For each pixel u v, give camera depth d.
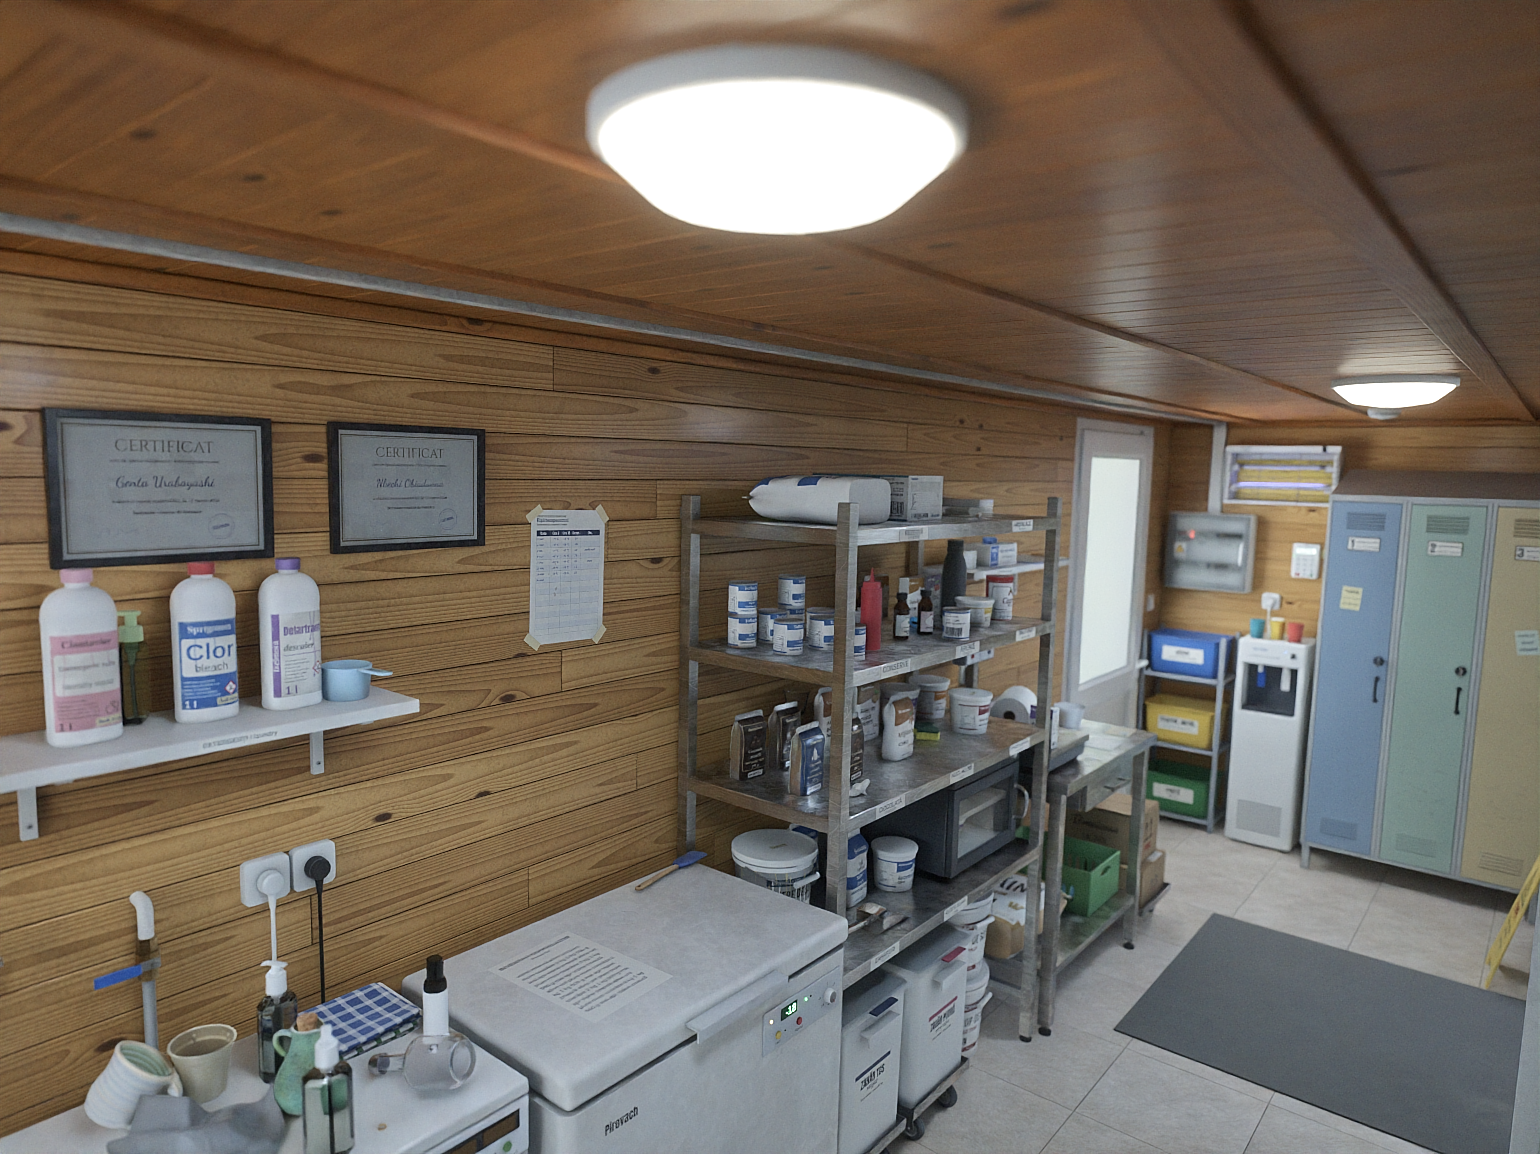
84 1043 1.564
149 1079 1.440
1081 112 0.783
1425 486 4.415
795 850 2.555
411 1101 1.530
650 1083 1.737
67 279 1.456
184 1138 1.370
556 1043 1.690
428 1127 1.471
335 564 1.813
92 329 1.489
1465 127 0.798
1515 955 3.870
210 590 1.530
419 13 0.633
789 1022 2.043
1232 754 4.980
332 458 1.774
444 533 1.976
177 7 0.632
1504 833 4.174
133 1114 1.444
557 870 2.287
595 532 2.284
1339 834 4.568
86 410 1.477
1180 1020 3.346
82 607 1.389
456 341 1.964
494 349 2.033
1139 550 5.094
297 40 0.678
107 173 1.010
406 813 1.970
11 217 1.190
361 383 1.821
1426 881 4.566
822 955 2.150
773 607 2.820
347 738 1.861
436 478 1.950
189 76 0.747
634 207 1.101
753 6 0.614
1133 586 5.114
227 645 1.554
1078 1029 3.292
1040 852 3.143
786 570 2.852
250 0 0.620
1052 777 3.190
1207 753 5.091
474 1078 1.590
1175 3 0.569
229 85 0.763
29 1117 1.515
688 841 2.562
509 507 2.096
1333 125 0.799
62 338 1.461
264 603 1.604
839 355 2.502
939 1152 2.684
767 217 0.832
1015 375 2.857
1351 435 4.836
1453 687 4.251
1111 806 4.052
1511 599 4.102
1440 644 4.270
